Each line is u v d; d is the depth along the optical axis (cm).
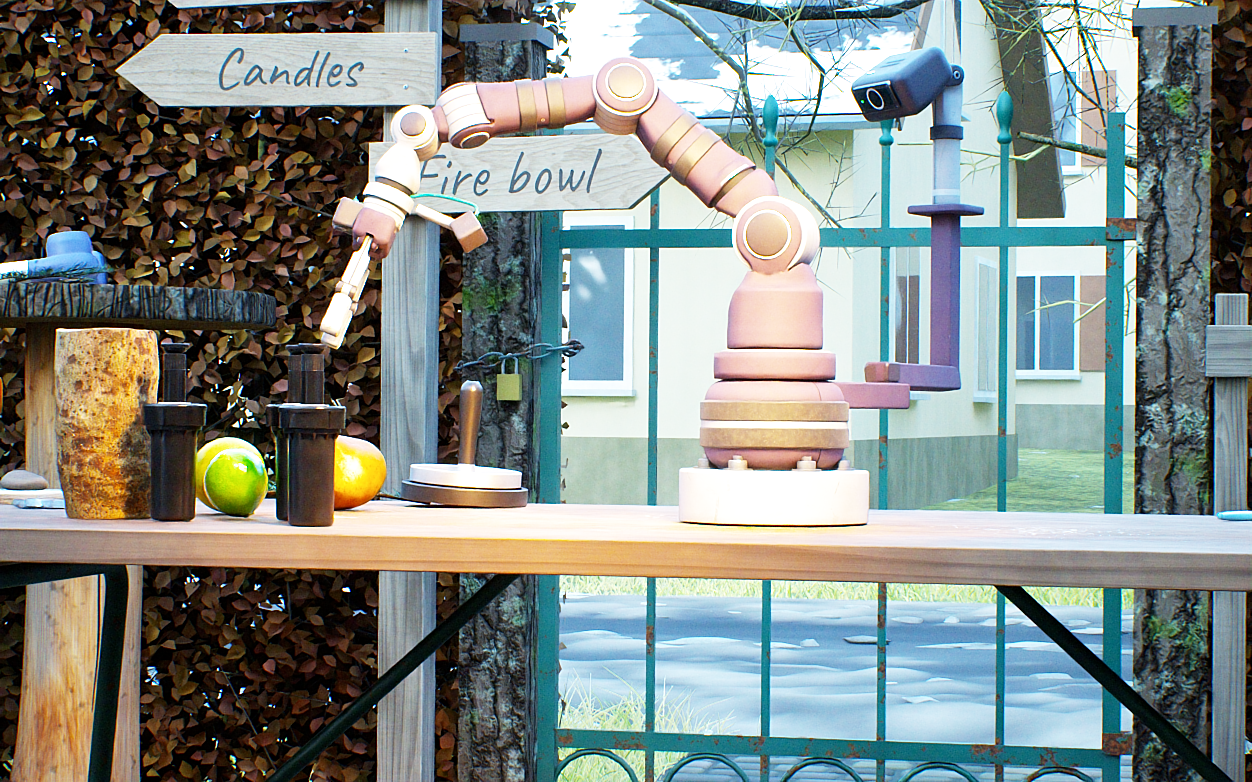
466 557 195.0
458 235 220.2
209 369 459.5
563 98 224.8
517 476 254.3
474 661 437.9
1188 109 413.1
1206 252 412.2
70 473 219.3
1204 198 412.4
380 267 456.1
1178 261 413.2
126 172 458.6
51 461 396.6
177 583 479.7
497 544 194.5
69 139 459.4
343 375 454.3
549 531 205.1
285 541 198.1
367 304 451.9
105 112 457.6
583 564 193.0
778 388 218.4
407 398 418.1
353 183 452.0
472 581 438.2
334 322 217.8
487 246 438.2
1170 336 413.3
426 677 419.2
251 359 460.9
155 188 479.8
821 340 222.8
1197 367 412.3
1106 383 416.9
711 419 220.9
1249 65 419.3
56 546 202.3
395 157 222.8
